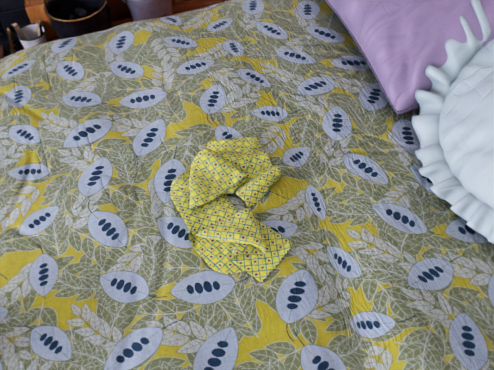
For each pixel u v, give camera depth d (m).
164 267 0.892
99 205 0.968
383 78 1.077
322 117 1.075
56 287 0.884
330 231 0.925
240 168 0.989
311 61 1.194
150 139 1.065
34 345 0.825
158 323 0.831
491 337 0.805
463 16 1.018
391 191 0.965
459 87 0.998
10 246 0.940
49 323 0.846
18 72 1.238
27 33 2.389
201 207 0.944
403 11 1.083
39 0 2.354
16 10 2.380
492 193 0.886
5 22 2.403
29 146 1.077
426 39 1.041
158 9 2.339
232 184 0.962
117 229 0.940
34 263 0.914
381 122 1.076
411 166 1.003
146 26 1.317
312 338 0.806
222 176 0.970
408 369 0.771
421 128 1.014
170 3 2.388
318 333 0.811
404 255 0.884
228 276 0.872
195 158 0.984
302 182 0.991
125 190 0.988
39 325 0.846
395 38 1.075
